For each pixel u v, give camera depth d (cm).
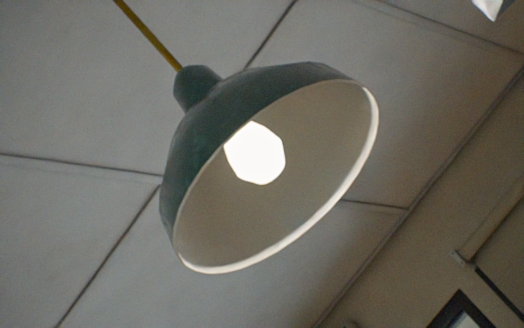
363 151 222.5
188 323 397.5
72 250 335.3
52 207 318.3
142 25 227.9
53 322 352.0
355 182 402.8
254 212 226.9
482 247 420.1
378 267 442.9
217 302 399.8
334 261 429.3
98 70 295.1
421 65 380.2
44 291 339.8
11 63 276.5
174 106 321.3
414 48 371.6
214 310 402.0
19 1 266.0
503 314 417.3
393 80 376.3
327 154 226.3
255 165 209.5
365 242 433.8
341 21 340.8
